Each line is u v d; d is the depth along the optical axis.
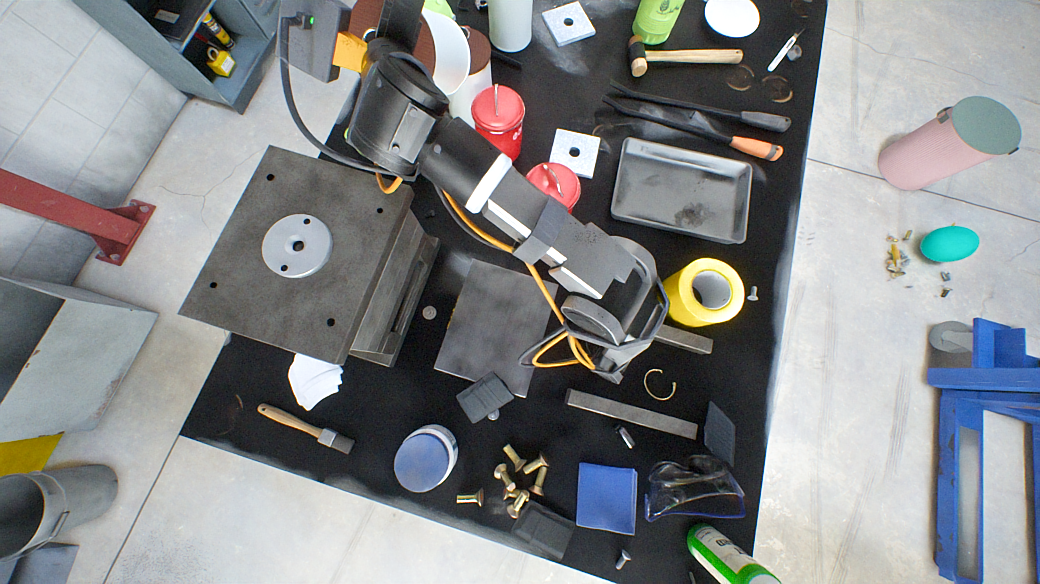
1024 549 1.479
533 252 0.304
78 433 1.495
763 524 1.477
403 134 0.261
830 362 1.637
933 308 1.708
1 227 1.380
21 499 1.322
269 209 0.522
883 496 1.512
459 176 0.272
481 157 0.270
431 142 0.268
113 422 1.508
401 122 0.255
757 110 0.872
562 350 0.727
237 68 1.828
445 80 0.498
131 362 1.562
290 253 0.499
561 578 1.415
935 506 1.508
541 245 0.296
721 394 0.715
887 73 2.019
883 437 1.567
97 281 1.643
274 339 0.480
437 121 0.265
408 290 0.689
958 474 1.455
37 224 1.472
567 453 0.683
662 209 0.804
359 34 0.424
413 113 0.250
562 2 0.934
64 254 1.581
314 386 0.694
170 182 1.764
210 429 0.678
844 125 1.933
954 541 1.398
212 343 1.591
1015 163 1.903
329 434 0.670
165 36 1.539
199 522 1.431
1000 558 1.469
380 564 1.412
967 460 1.468
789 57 0.899
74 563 1.389
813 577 1.437
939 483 1.493
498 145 0.738
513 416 0.696
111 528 1.419
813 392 1.604
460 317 0.702
